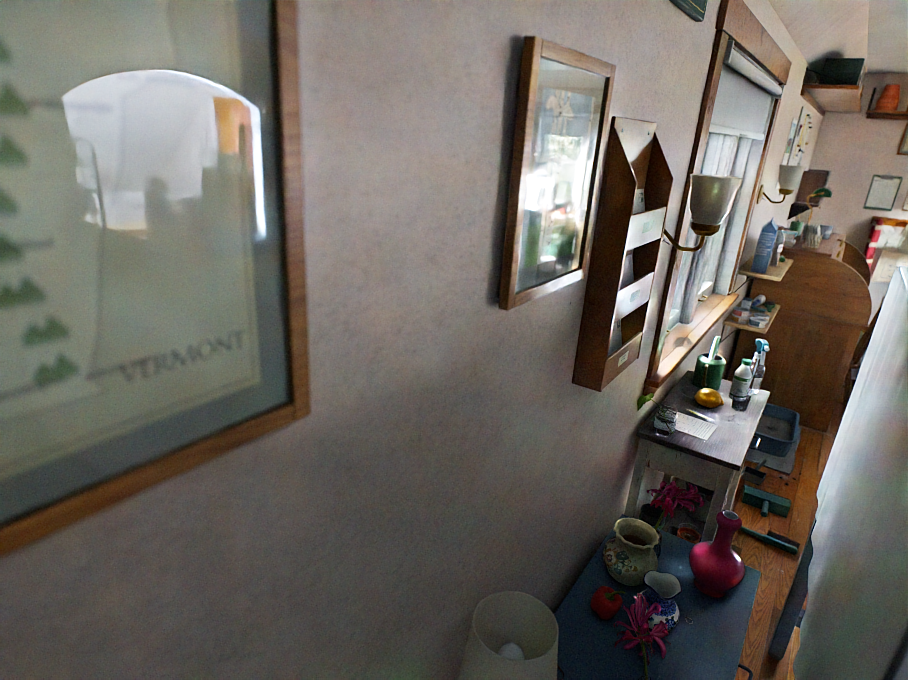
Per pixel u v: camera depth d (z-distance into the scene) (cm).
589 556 194.4
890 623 63.4
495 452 106.1
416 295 72.8
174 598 53.2
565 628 152.5
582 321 126.2
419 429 81.7
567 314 118.7
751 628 219.8
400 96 61.1
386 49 57.7
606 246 118.6
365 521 76.3
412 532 87.7
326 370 62.4
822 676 88.9
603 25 97.8
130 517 47.3
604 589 157.3
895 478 82.2
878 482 93.4
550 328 113.0
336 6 51.3
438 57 64.6
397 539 84.5
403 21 58.6
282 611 66.7
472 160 75.4
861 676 69.1
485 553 114.9
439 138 68.5
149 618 51.5
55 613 44.1
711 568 161.8
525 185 83.0
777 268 326.6
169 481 49.5
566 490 151.2
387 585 85.5
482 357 92.1
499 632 110.8
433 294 75.9
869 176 538.5
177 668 55.7
